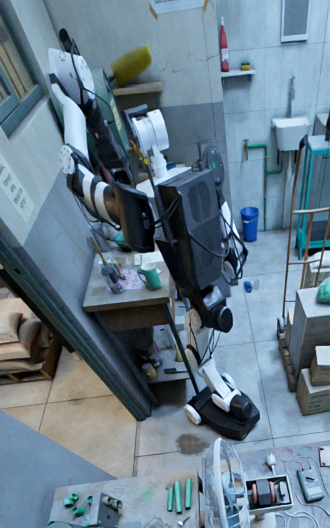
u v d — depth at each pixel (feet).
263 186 9.316
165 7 4.449
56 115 4.188
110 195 2.382
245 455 2.827
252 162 8.724
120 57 4.706
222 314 3.484
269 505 1.667
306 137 3.961
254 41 6.713
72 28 4.509
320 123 7.723
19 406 6.965
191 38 4.740
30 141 3.475
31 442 2.821
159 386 7.093
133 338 6.185
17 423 2.678
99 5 4.361
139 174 5.976
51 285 3.514
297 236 9.424
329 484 2.648
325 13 6.495
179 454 6.142
